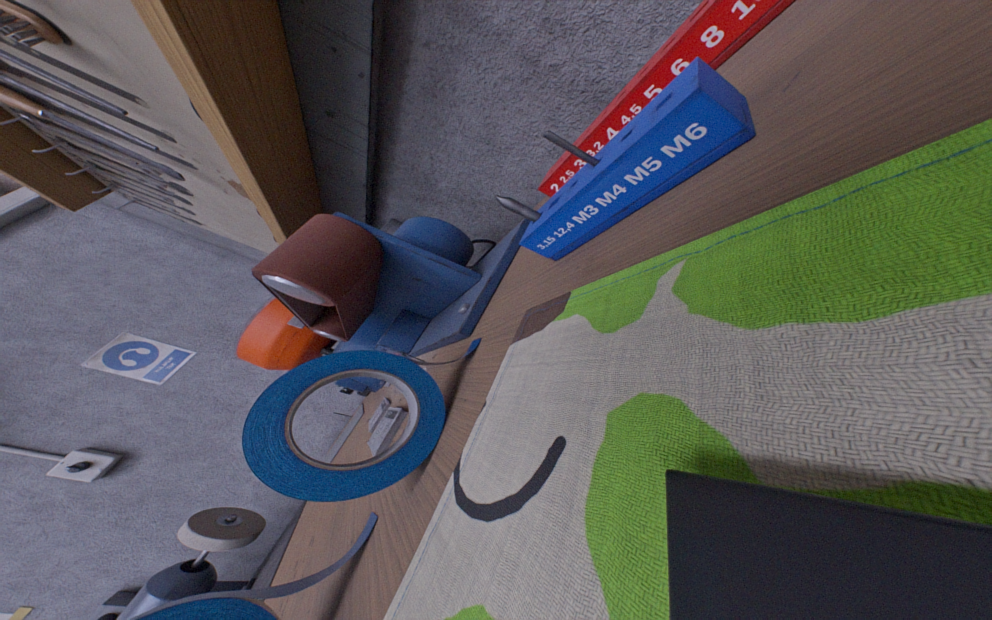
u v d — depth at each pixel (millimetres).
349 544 193
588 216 146
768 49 126
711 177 104
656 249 105
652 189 124
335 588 166
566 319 127
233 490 888
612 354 89
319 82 309
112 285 939
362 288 358
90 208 984
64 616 701
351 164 415
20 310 842
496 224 499
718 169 103
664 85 173
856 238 53
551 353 120
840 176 64
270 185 386
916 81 63
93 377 854
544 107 298
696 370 63
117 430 837
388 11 259
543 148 341
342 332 563
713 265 77
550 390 104
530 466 89
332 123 356
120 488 802
